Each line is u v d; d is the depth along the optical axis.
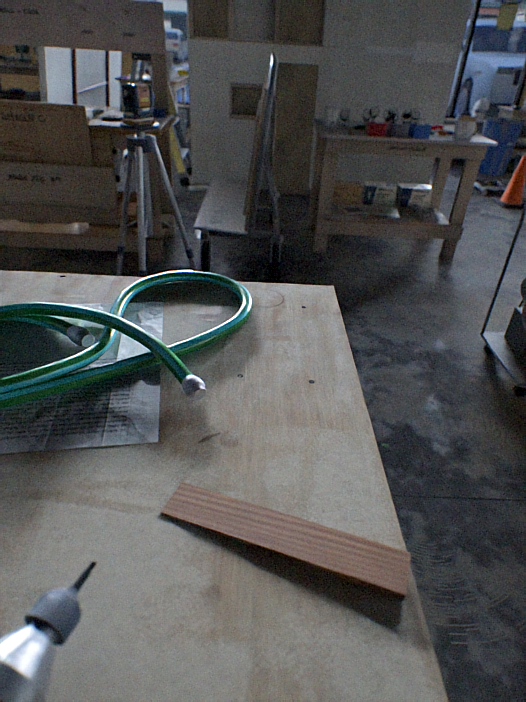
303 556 0.368
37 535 0.378
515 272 3.347
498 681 1.178
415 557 1.447
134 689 0.294
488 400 2.112
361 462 0.460
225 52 4.266
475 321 2.719
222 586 0.351
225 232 2.850
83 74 4.790
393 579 0.354
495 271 3.346
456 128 3.027
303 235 3.778
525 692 1.162
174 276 0.761
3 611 0.329
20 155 2.801
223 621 0.330
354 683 0.302
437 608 1.321
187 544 0.378
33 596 0.339
